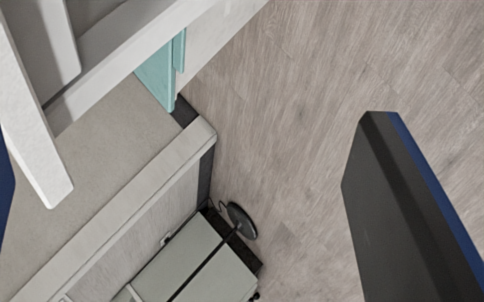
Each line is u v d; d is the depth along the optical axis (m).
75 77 0.327
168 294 2.831
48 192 0.321
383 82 1.265
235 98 2.003
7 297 1.943
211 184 2.880
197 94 2.281
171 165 2.264
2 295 1.943
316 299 2.625
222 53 1.868
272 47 1.583
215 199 2.987
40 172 0.297
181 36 0.707
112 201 2.161
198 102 2.327
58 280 1.987
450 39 1.004
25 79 0.232
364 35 1.220
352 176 0.095
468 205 1.254
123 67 0.357
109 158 2.263
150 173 2.236
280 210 2.306
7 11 0.234
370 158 0.086
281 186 2.145
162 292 2.832
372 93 1.327
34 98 0.248
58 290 1.979
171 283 2.860
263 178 2.247
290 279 2.767
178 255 2.934
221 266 2.936
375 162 0.083
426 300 0.063
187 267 2.910
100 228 2.103
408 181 0.075
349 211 0.097
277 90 1.715
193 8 0.385
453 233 0.066
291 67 1.566
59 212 2.128
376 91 1.308
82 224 2.119
